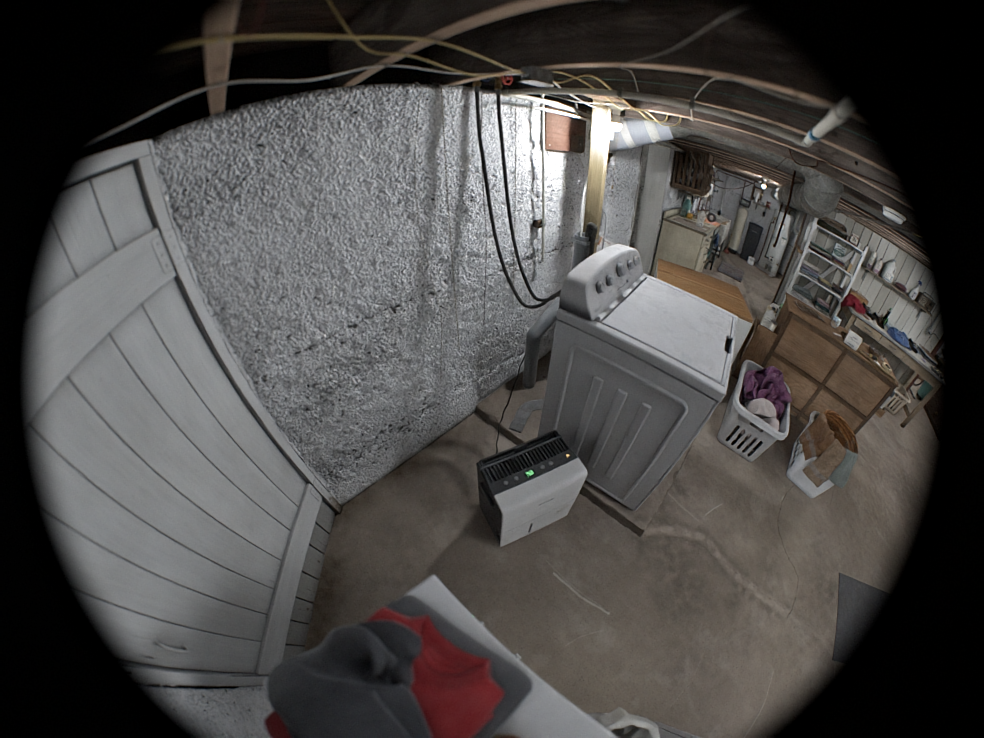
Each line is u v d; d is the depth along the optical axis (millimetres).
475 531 1493
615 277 1190
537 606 1186
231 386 821
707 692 691
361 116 704
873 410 1161
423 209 1080
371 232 987
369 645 382
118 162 254
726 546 1248
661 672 839
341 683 307
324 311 1021
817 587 859
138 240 385
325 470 1370
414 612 509
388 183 917
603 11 353
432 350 1529
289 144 612
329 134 678
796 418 1841
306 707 255
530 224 1548
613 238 2308
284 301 880
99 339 320
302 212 770
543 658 990
